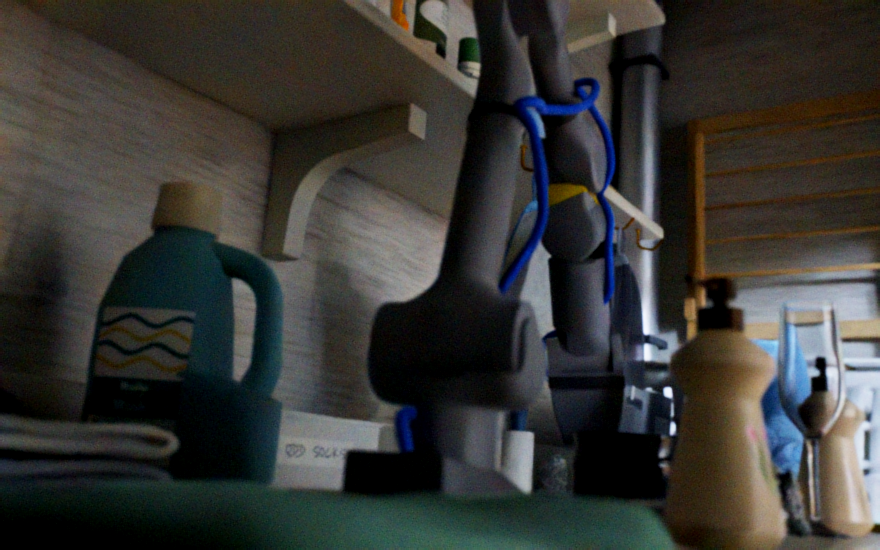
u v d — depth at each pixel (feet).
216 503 0.517
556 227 2.957
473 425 1.774
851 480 2.649
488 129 2.137
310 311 3.737
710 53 6.839
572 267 2.981
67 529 0.546
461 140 3.560
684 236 6.588
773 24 6.588
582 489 2.776
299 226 3.514
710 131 6.614
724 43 6.789
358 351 3.990
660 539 1.006
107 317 2.299
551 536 0.928
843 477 2.650
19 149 2.678
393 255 4.279
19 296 2.640
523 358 1.762
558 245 2.968
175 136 3.194
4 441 1.541
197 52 2.951
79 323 2.803
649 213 6.462
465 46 3.534
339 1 2.547
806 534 2.317
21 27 2.715
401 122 3.226
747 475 1.662
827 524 2.616
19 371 2.621
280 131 3.619
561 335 3.083
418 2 3.292
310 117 3.443
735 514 1.630
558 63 2.720
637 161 6.561
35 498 0.573
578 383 3.024
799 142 6.248
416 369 1.842
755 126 6.451
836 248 5.918
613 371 3.015
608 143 3.008
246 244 3.451
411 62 2.900
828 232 5.846
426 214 4.555
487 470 1.767
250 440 2.192
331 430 2.769
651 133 6.628
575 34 5.123
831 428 2.702
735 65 6.688
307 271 3.741
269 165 3.596
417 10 3.283
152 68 3.106
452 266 1.945
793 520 2.321
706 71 6.820
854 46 6.186
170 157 3.167
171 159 3.170
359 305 4.023
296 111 3.393
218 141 3.370
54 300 2.736
